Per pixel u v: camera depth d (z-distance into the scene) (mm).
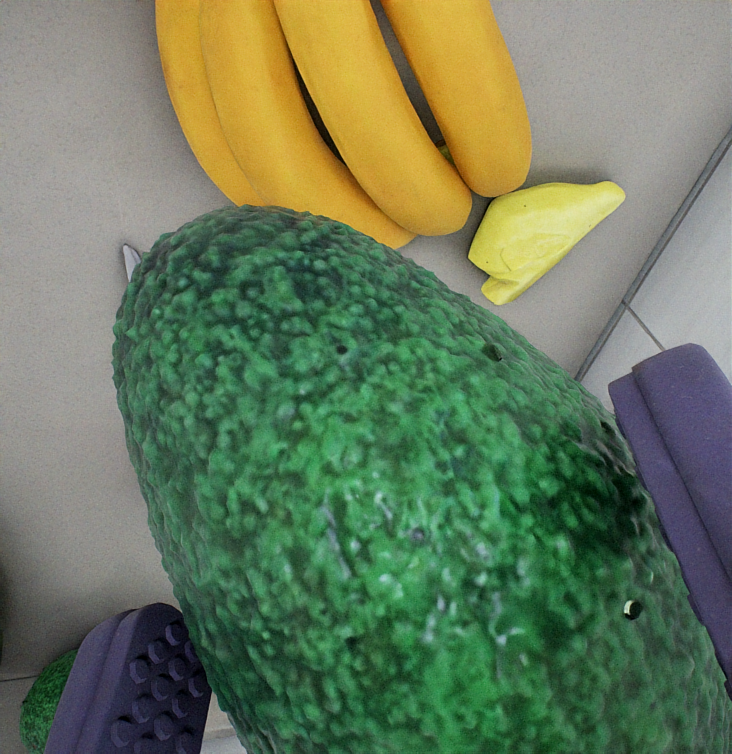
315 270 103
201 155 374
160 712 113
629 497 103
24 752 600
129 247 422
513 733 92
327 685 94
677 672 99
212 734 654
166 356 101
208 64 330
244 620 98
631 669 96
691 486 80
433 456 94
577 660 93
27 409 477
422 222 365
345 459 93
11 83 363
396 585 91
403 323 101
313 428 94
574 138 463
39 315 439
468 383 99
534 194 459
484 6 315
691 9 434
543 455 98
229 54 320
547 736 92
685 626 101
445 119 337
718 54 456
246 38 316
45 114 375
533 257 465
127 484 538
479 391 99
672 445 85
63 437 498
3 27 349
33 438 492
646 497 105
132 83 376
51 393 474
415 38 315
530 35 416
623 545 99
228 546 97
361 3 303
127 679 111
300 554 94
